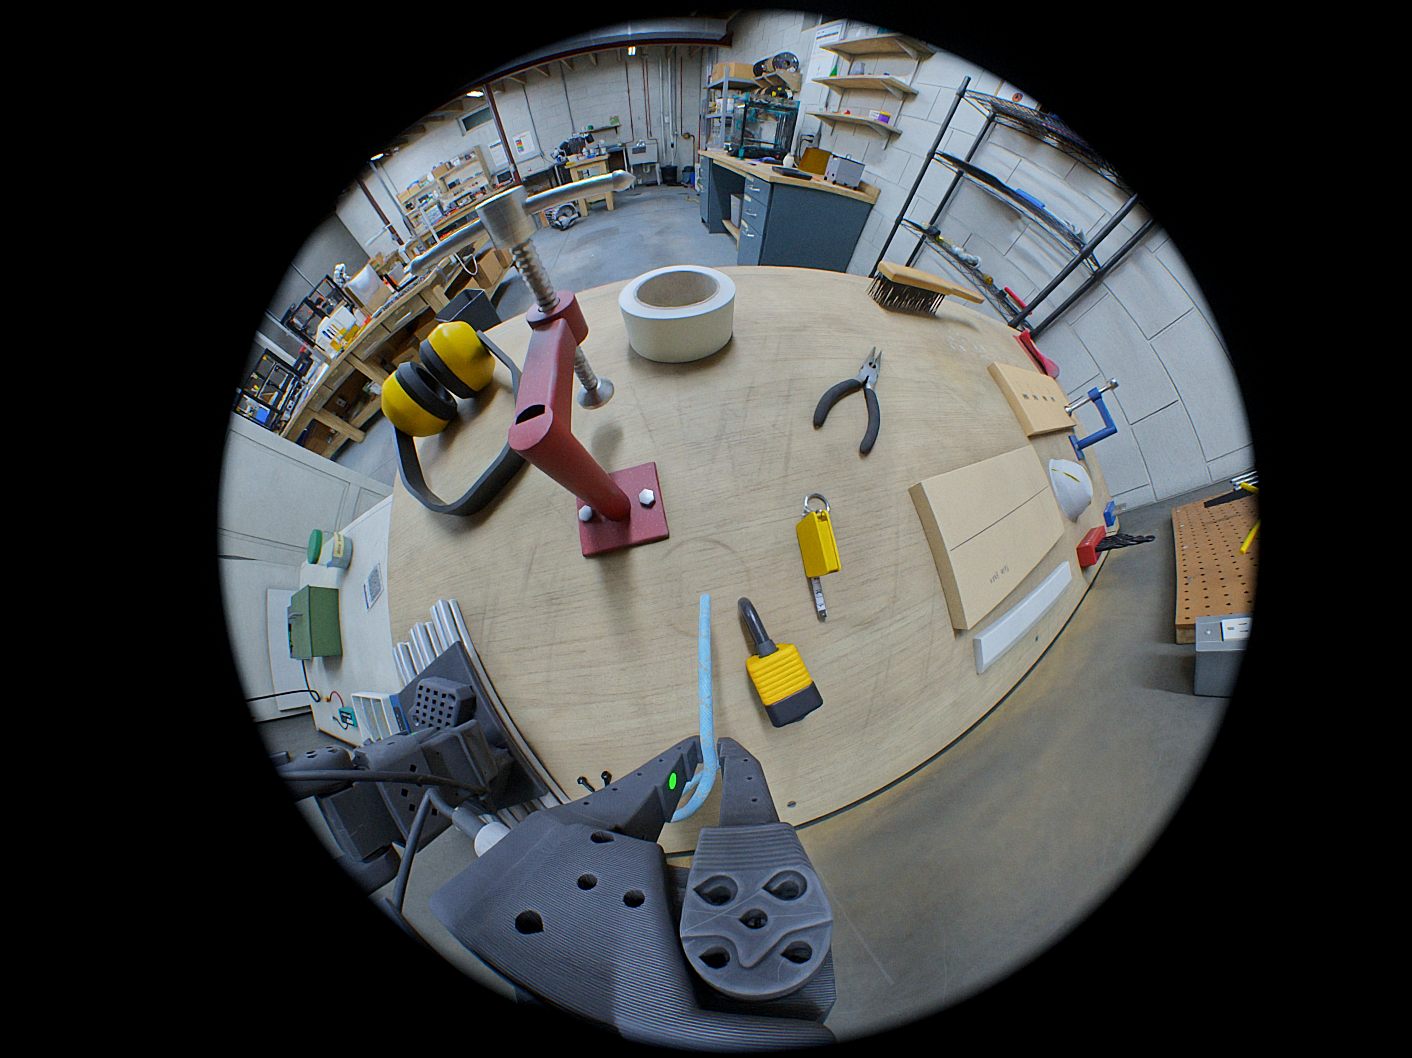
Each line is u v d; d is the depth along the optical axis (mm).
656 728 154
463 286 921
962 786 113
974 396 264
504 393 200
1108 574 210
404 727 150
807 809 144
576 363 130
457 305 739
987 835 62
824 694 169
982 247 461
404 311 547
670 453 199
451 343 125
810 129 600
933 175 382
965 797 102
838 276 296
